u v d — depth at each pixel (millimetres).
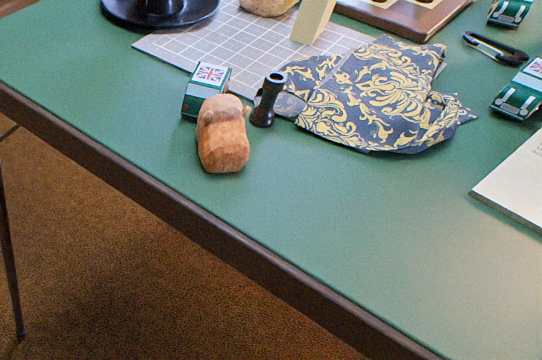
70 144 534
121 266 1318
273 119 519
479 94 555
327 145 503
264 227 437
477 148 500
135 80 573
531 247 423
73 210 1440
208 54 600
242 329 1202
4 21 655
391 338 376
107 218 1421
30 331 1200
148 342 1181
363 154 495
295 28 606
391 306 387
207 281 1288
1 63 595
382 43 609
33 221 1415
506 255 418
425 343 368
